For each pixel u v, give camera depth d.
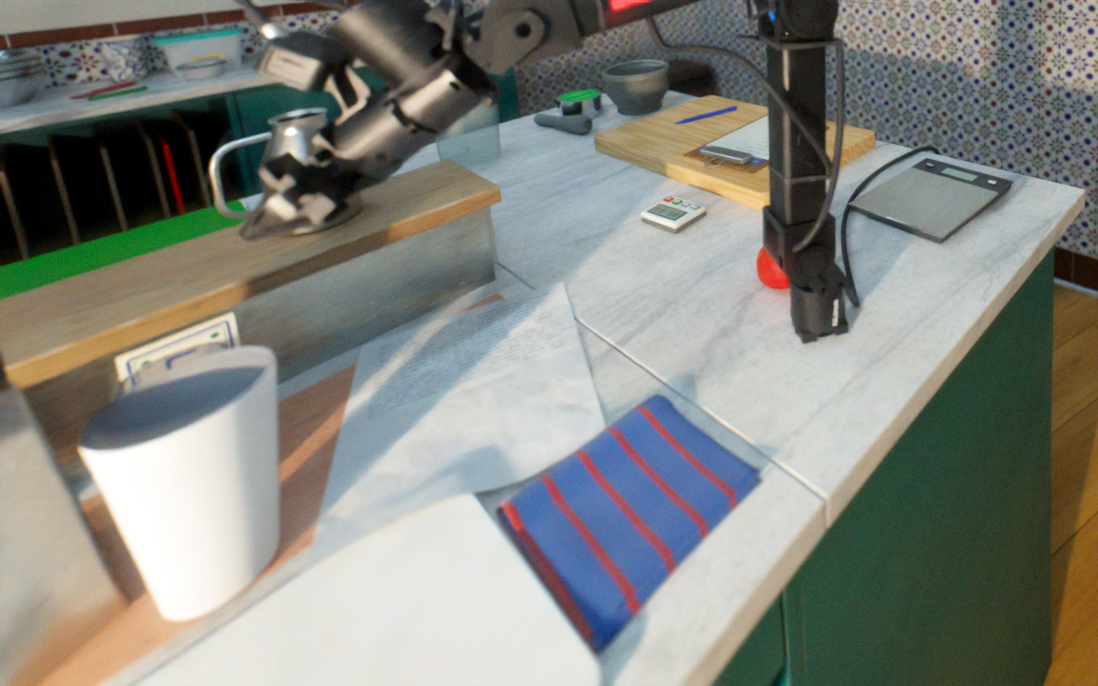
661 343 0.693
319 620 0.435
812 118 0.639
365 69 2.294
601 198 1.054
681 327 0.718
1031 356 0.970
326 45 0.505
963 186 0.998
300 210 0.462
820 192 0.657
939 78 2.415
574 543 0.474
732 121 1.315
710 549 0.471
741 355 0.668
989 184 0.999
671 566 0.455
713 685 0.471
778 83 0.634
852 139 1.184
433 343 0.710
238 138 2.051
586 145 1.299
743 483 0.511
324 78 0.484
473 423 0.596
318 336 0.688
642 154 1.162
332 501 0.530
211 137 2.318
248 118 2.064
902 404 0.594
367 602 0.443
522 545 0.478
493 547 0.471
